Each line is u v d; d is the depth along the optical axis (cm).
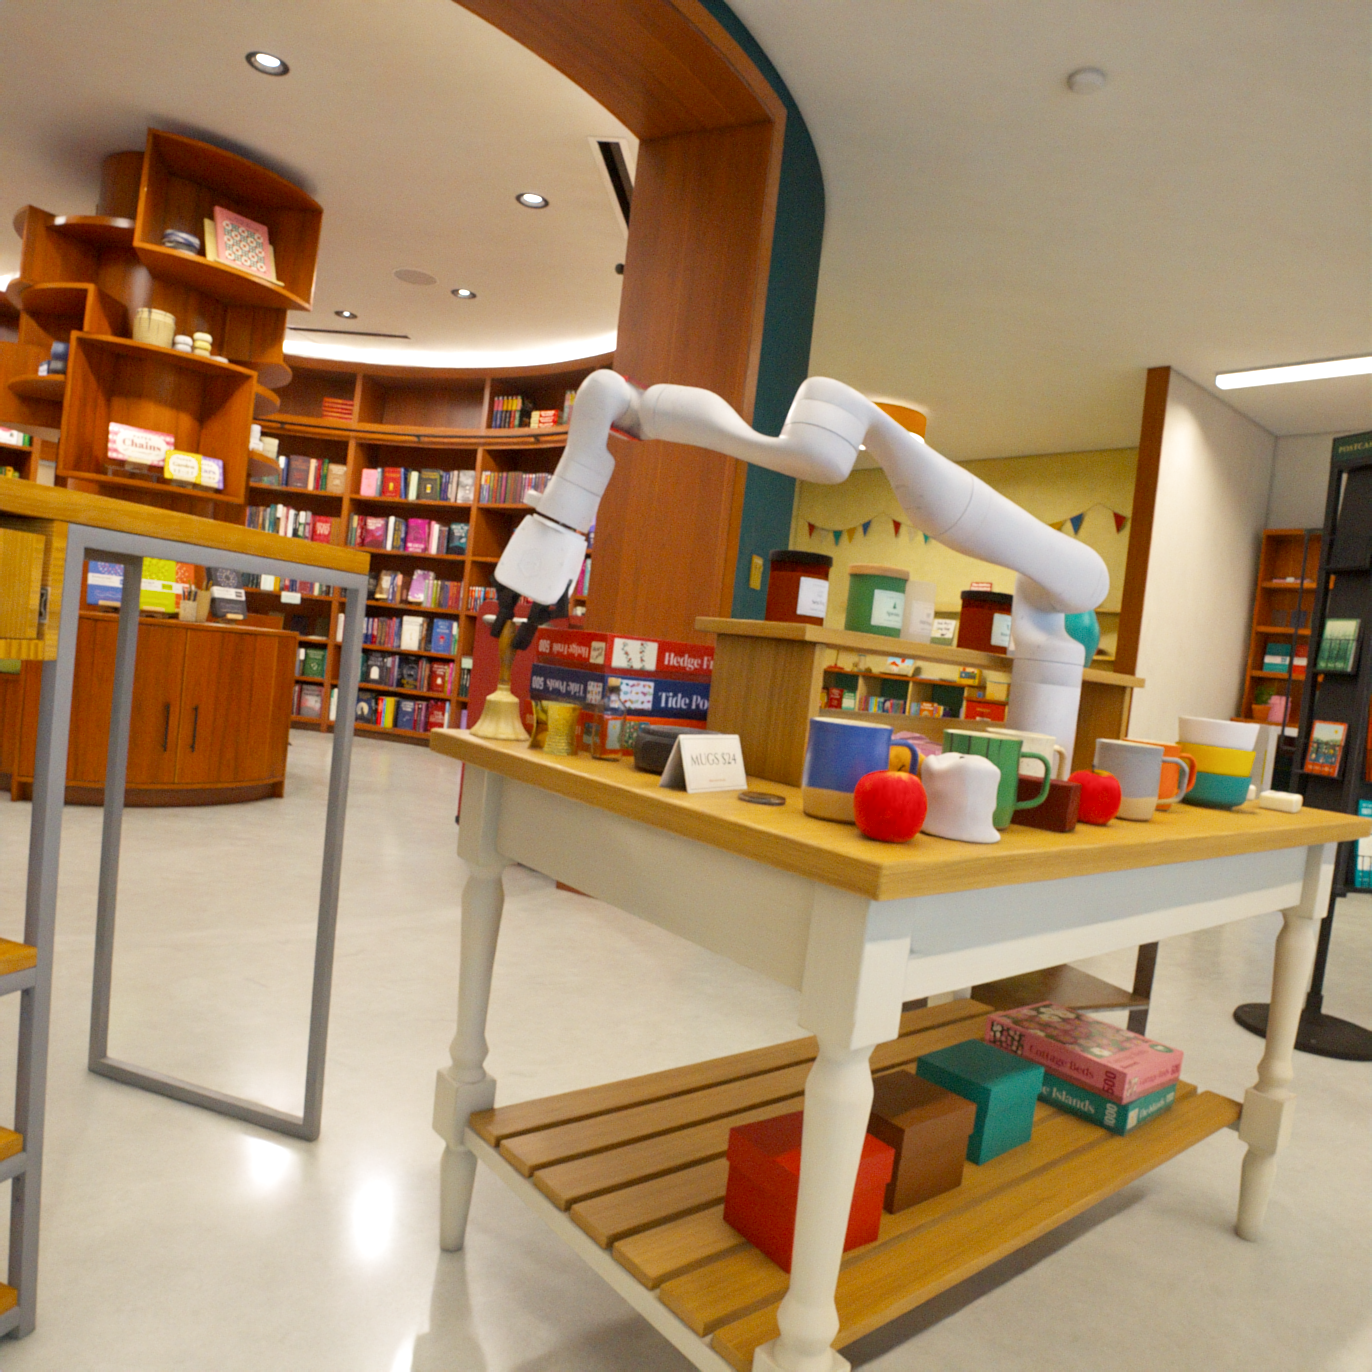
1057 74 304.0
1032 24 281.7
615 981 262.1
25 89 378.4
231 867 327.7
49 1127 154.9
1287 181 346.8
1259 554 667.7
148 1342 111.9
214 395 451.4
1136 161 348.4
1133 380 592.0
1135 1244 157.7
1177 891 125.8
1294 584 633.7
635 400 129.7
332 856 159.9
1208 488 605.5
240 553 133.7
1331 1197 179.2
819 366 645.3
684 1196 119.7
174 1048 189.5
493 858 133.7
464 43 323.9
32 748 381.9
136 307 429.1
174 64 351.9
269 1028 204.9
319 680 728.1
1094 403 649.4
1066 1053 155.9
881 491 937.7
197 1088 169.7
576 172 410.3
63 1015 197.0
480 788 132.7
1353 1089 235.5
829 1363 86.0
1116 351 546.4
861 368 638.6
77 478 413.2
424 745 718.0
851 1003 81.9
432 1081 190.4
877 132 352.4
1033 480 813.0
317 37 327.6
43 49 348.1
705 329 330.0
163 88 369.8
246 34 329.1
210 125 396.9
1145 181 361.3
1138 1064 151.6
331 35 325.8
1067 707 130.4
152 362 433.0
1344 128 310.0
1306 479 650.7
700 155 331.6
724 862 98.6
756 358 329.8
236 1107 166.1
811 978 85.5
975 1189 128.5
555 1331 123.4
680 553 333.0
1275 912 449.6
